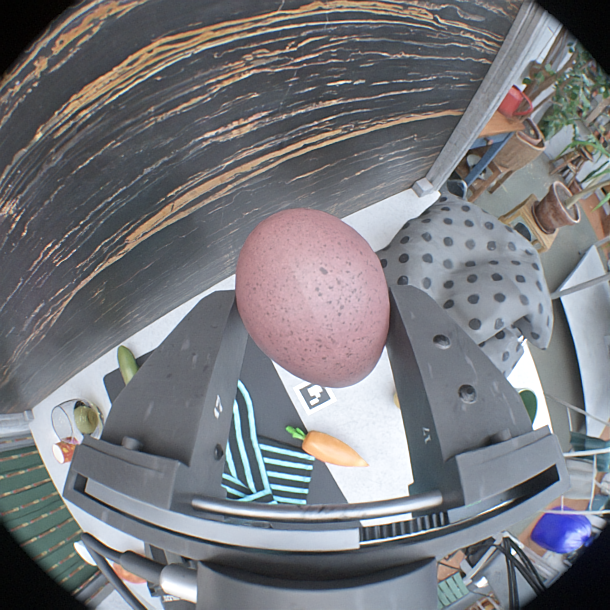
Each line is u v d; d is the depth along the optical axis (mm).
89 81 65
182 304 414
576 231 1407
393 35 120
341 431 371
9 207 81
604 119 617
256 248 82
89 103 77
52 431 348
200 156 174
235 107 147
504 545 148
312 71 142
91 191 133
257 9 76
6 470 344
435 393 63
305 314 75
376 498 343
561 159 1459
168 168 166
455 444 51
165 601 87
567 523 573
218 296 101
